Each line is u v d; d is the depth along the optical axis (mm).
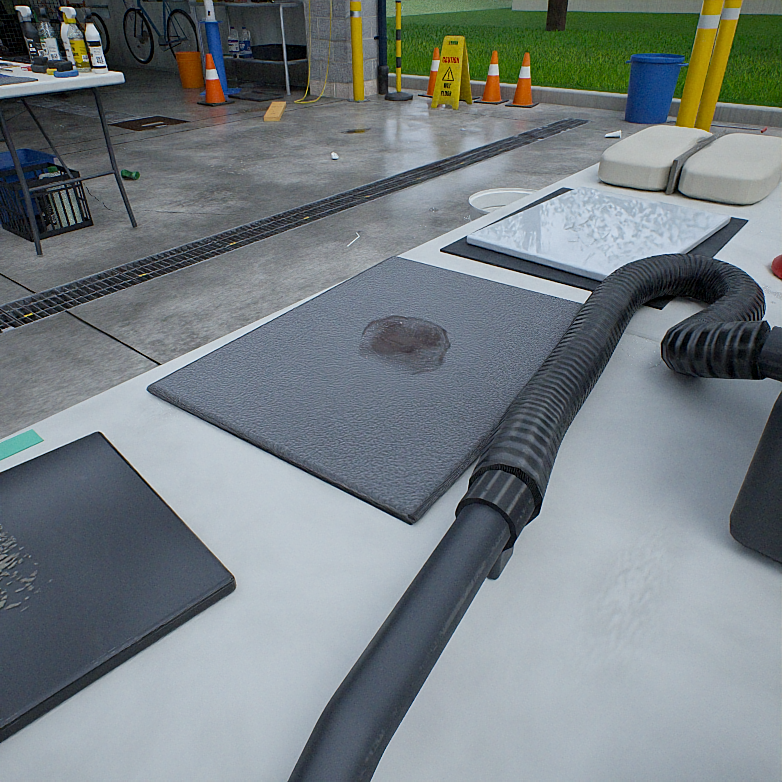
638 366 633
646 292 688
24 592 391
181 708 341
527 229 929
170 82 8084
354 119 5754
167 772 314
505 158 4446
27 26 2956
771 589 402
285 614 391
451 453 502
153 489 471
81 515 447
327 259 2878
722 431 541
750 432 539
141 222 3362
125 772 314
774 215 1022
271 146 4860
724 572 414
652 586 405
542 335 666
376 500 463
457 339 661
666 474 496
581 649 368
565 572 415
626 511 462
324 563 425
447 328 682
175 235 3185
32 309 2589
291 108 6300
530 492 394
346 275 2717
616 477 493
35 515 447
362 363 622
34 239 2899
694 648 367
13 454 528
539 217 974
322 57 6718
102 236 3184
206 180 4051
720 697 342
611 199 1047
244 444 535
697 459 510
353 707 280
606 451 521
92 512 449
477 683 351
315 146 4838
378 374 605
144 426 559
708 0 3701
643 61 5147
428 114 5913
